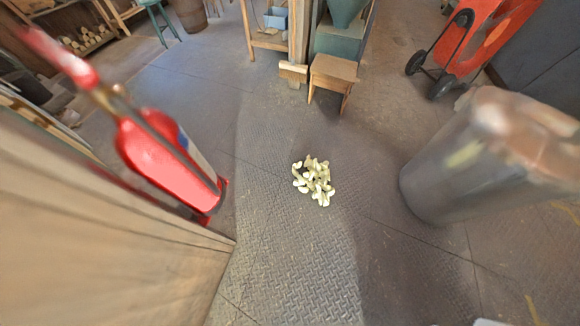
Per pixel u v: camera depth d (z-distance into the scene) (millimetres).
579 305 514
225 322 578
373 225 734
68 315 169
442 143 564
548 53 885
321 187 836
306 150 973
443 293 579
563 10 860
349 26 1074
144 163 246
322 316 577
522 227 669
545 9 942
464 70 1089
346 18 963
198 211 443
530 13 818
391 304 579
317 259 676
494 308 532
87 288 187
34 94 1216
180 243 359
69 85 1636
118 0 2293
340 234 722
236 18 2264
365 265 653
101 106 195
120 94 211
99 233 192
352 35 995
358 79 1335
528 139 341
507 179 377
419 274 620
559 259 590
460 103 513
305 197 821
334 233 726
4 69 1142
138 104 1316
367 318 564
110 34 2152
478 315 529
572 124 319
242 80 1396
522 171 339
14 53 1510
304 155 955
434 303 566
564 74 800
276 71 1445
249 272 662
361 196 809
